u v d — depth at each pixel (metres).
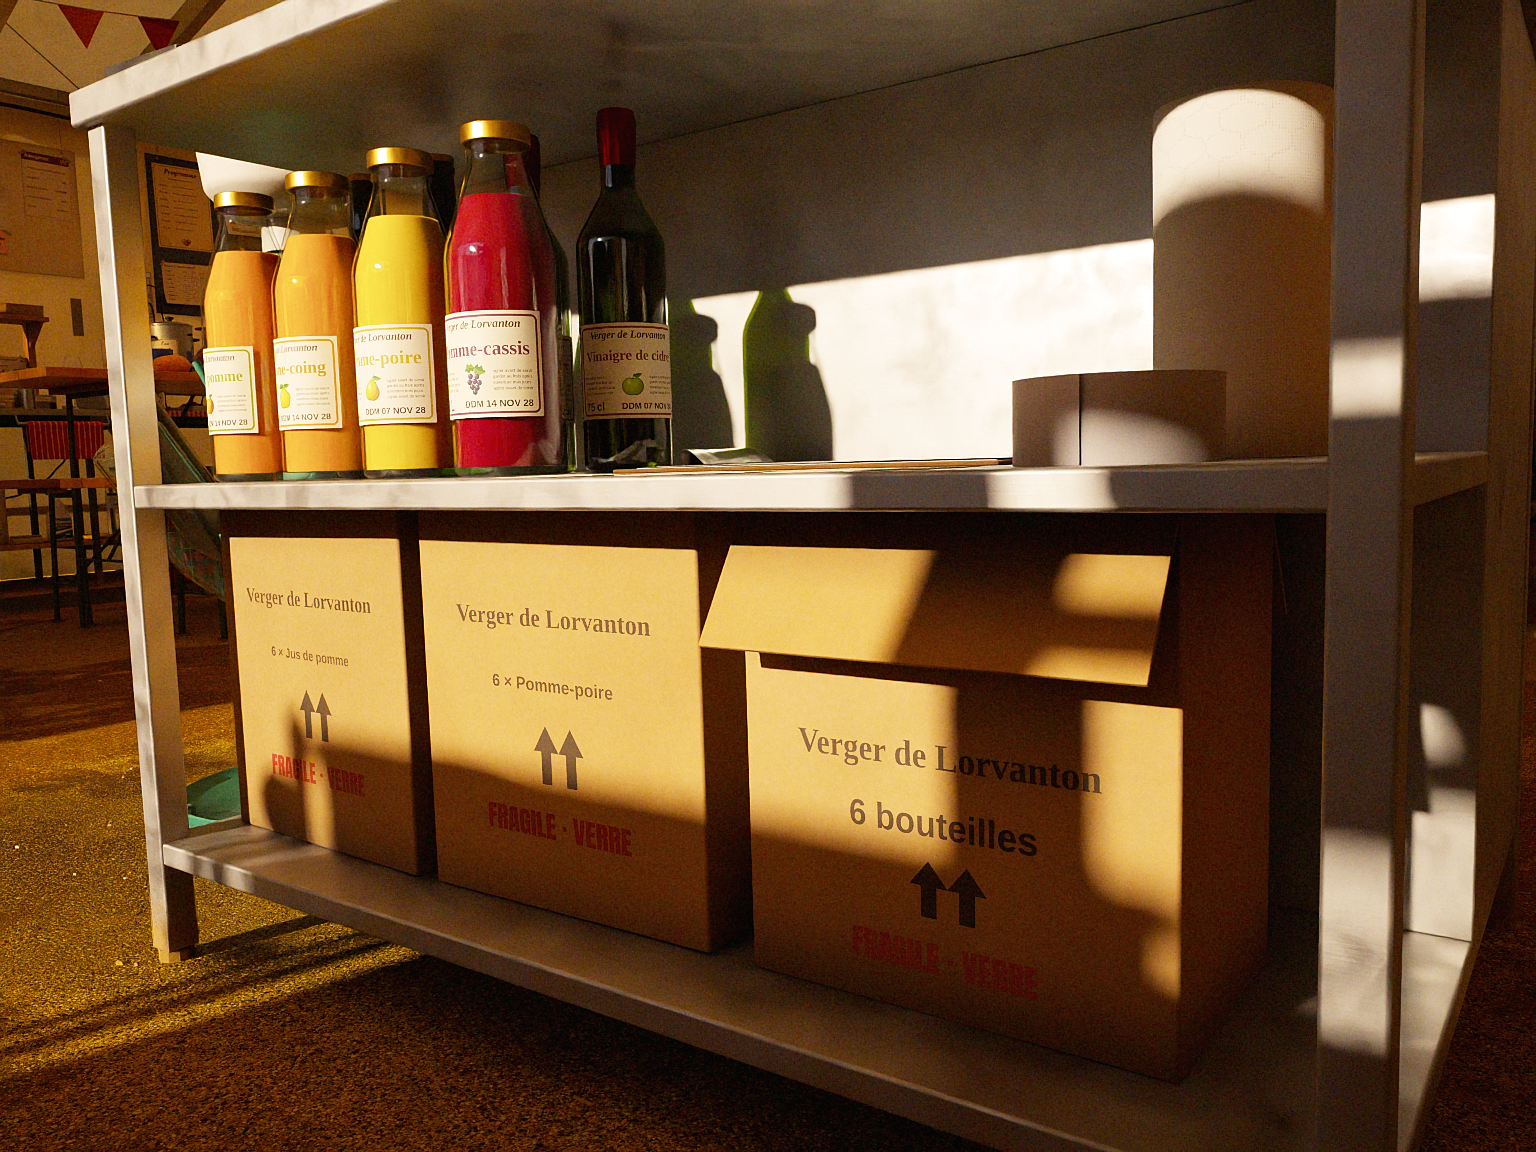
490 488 0.823
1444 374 0.810
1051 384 0.634
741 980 0.807
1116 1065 0.678
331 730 1.087
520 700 0.934
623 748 0.876
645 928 0.881
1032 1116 0.632
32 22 5.203
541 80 0.992
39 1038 1.010
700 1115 0.862
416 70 0.958
